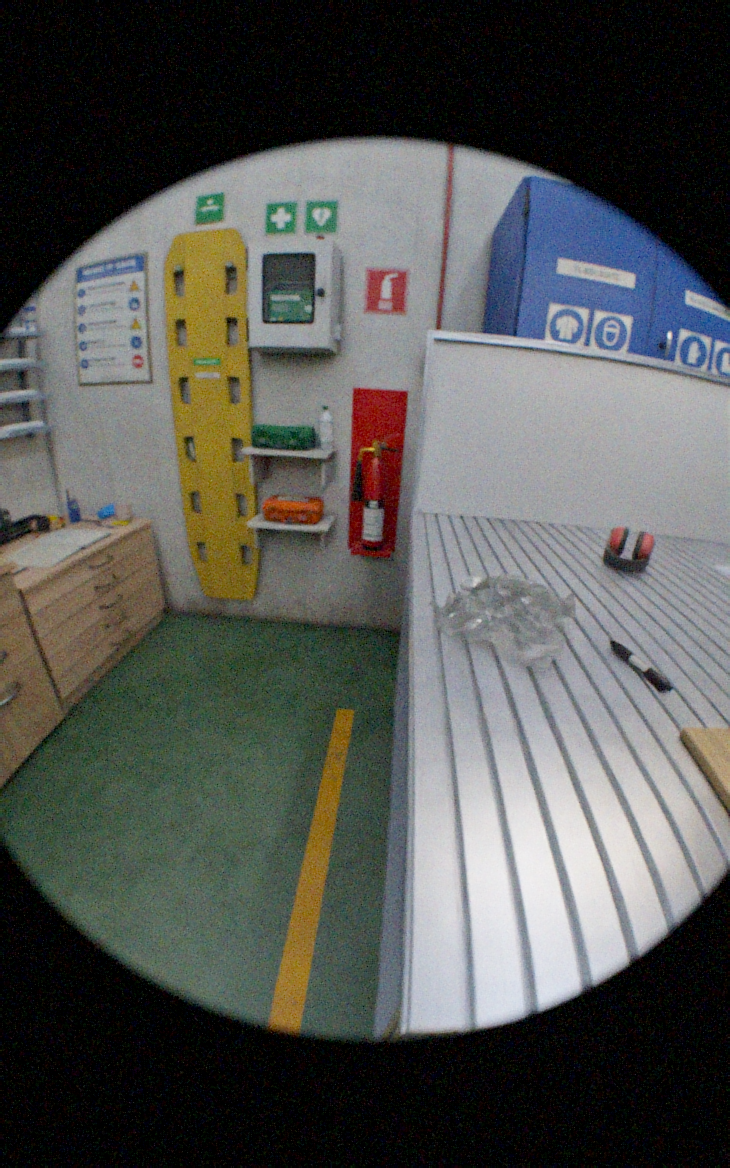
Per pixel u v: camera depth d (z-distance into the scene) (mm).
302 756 1479
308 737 1567
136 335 1728
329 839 1187
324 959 878
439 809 361
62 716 1480
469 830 342
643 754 426
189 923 919
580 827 344
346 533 2102
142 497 2095
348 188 1423
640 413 1161
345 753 1505
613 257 1032
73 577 1526
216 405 1813
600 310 1109
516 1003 213
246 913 965
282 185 1424
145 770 1352
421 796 373
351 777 1408
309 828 1217
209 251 1519
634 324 1113
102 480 2066
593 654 615
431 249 1517
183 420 1852
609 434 1200
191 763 1405
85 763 1342
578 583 875
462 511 1353
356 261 1559
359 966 868
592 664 589
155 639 2108
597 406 1168
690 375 1091
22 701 1273
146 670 1865
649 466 1228
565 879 304
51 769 1292
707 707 501
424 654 591
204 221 1495
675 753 426
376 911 999
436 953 249
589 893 287
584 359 1114
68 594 1505
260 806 1274
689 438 1174
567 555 1047
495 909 279
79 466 2039
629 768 408
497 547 1069
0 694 1173
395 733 1304
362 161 1362
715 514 1268
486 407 1204
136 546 1944
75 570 1534
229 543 2119
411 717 487
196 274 1564
